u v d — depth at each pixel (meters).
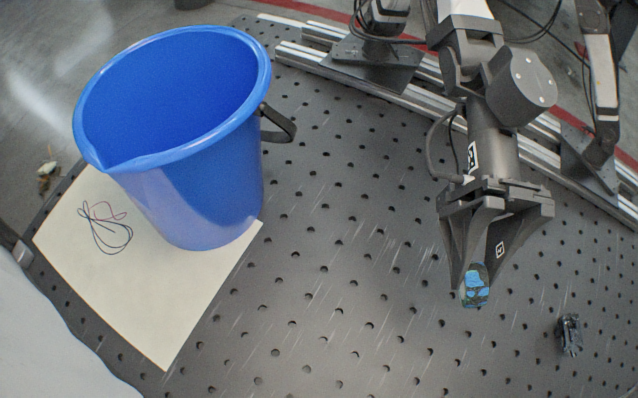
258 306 0.520
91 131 0.391
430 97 0.736
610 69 0.476
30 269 0.502
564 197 0.662
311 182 0.645
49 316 0.413
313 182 0.645
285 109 0.741
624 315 0.507
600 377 0.441
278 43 0.878
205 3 2.381
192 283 0.531
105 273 0.523
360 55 0.772
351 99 0.768
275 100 0.755
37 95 1.851
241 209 0.522
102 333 0.465
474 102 0.348
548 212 0.287
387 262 0.570
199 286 0.529
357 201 0.629
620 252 0.590
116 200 0.602
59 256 0.527
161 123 0.573
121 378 1.022
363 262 0.568
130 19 2.346
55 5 2.841
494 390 0.452
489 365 0.476
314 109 0.745
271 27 0.925
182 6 2.331
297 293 0.535
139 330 0.478
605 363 0.456
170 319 0.495
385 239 0.592
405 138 0.715
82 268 0.521
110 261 0.535
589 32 0.446
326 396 0.451
